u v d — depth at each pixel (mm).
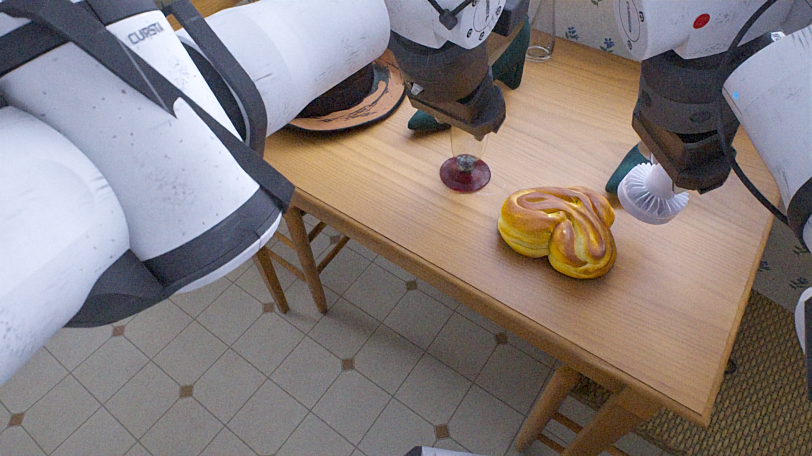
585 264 581
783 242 1009
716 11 323
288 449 1187
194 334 1384
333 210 685
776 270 1061
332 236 1588
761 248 626
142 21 193
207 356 1342
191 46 249
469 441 1187
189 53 246
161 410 1254
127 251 204
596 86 840
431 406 1242
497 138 766
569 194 628
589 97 822
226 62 240
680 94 390
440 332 1367
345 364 1317
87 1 176
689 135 442
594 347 547
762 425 766
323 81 300
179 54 209
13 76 174
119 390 1290
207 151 210
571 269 589
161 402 1267
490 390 1263
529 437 1052
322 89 307
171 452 1190
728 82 312
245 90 246
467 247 637
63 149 176
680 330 557
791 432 758
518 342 1343
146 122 192
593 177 708
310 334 1374
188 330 1393
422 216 672
